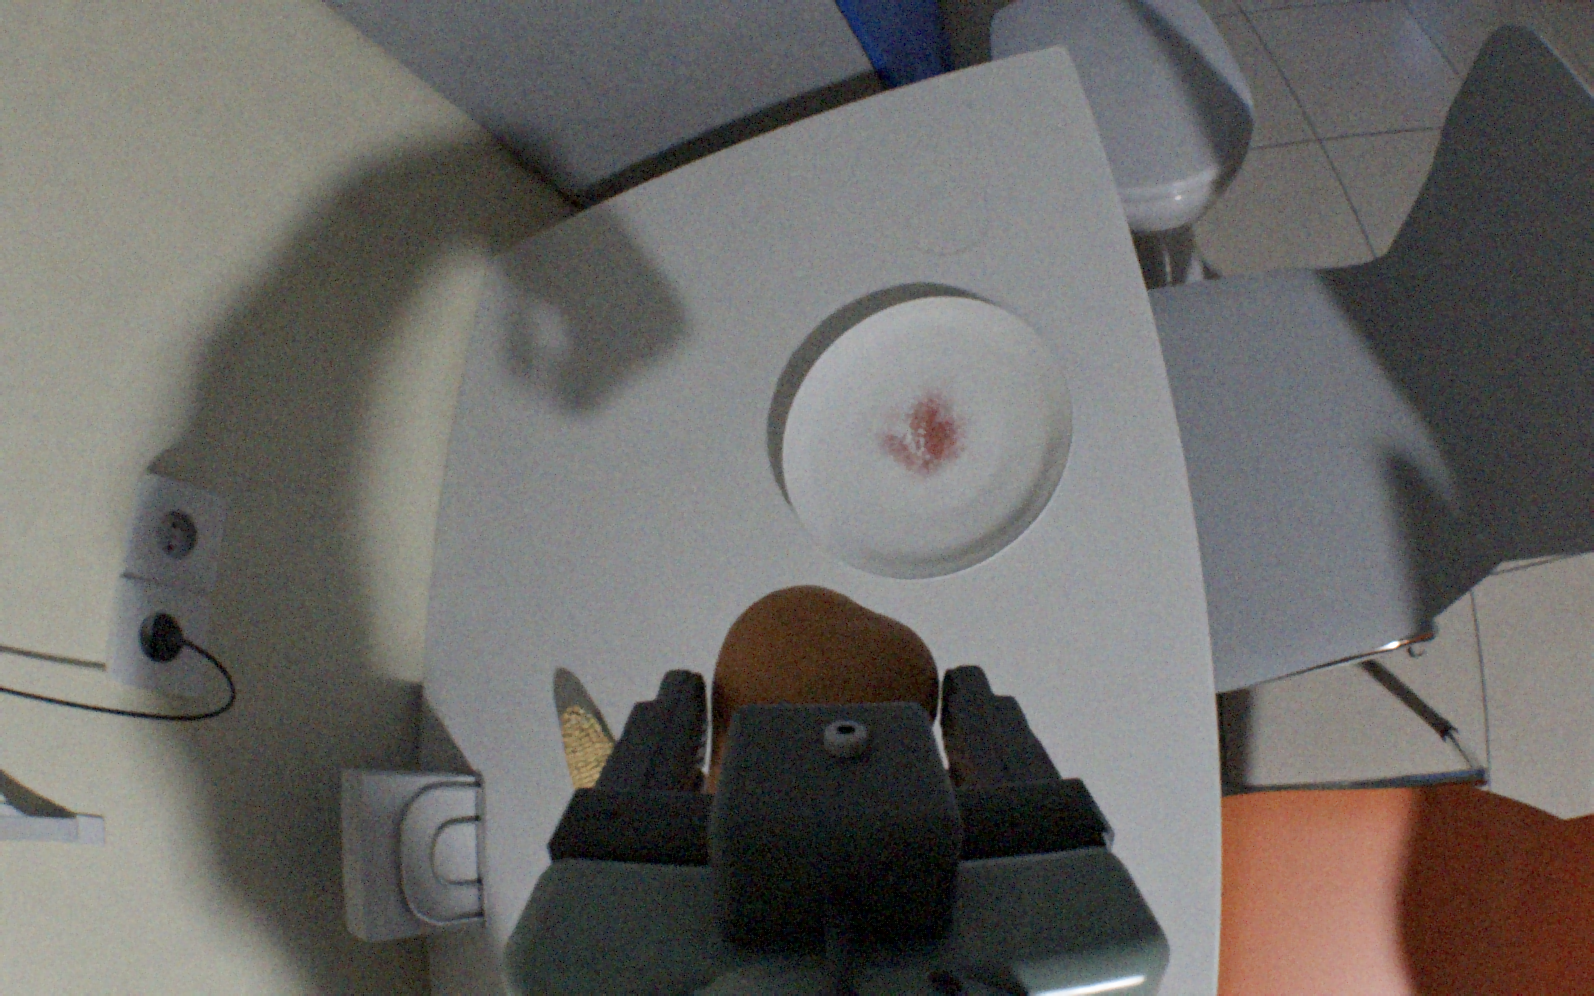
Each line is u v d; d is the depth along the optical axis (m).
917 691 0.190
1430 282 0.507
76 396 0.344
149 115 0.383
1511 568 0.784
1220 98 0.767
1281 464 0.616
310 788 0.500
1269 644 0.571
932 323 0.488
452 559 0.662
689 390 0.582
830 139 0.604
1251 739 0.917
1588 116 0.245
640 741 0.156
